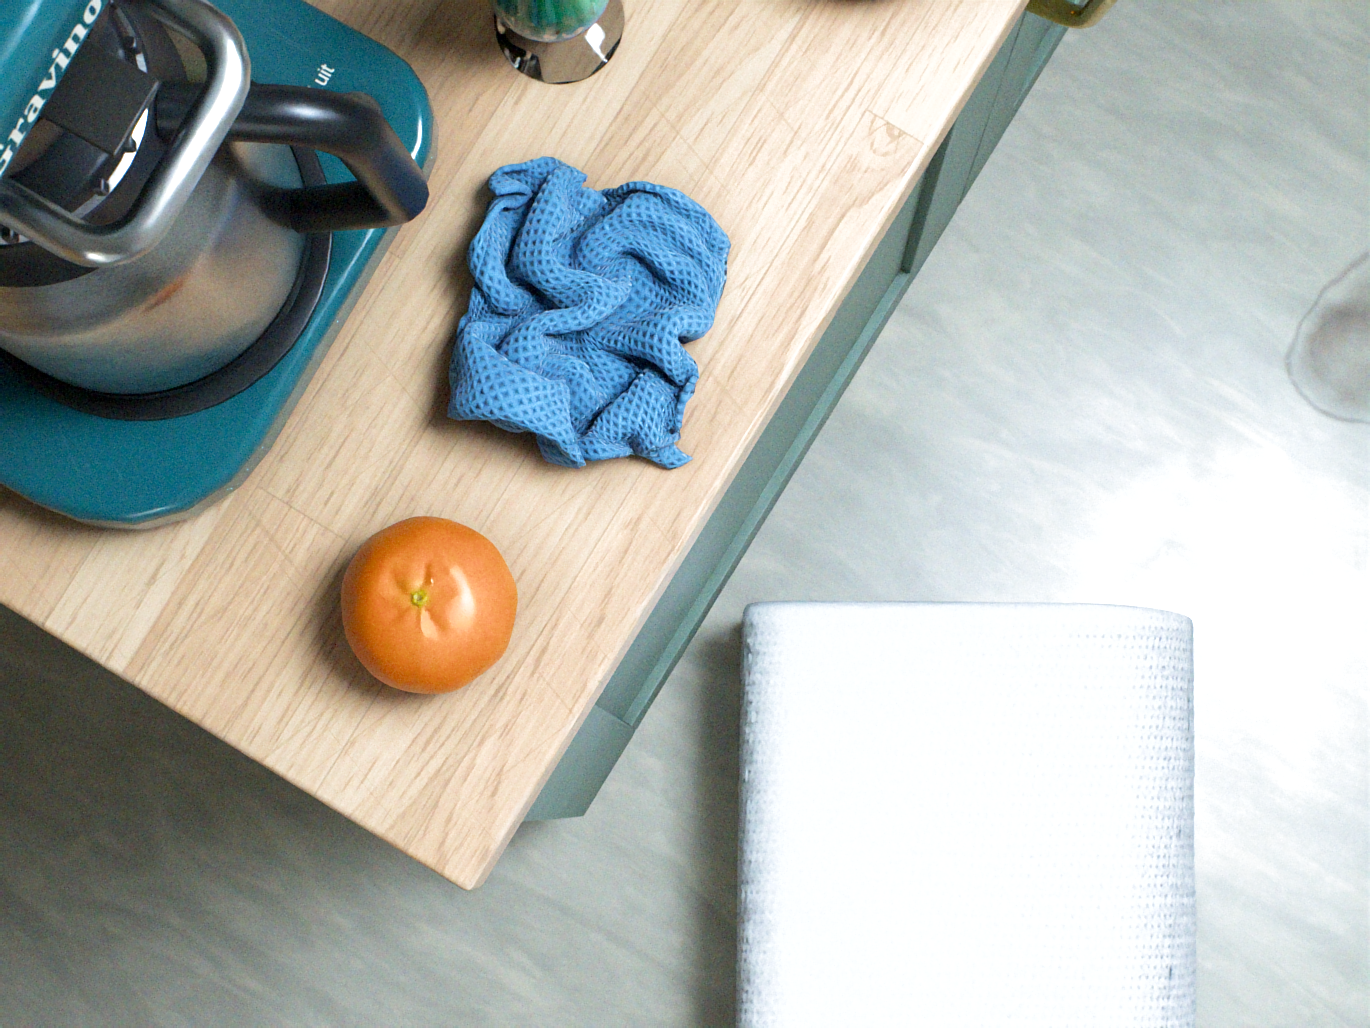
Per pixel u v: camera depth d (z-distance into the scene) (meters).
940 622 1.691
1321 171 1.868
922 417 1.852
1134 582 1.841
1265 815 1.826
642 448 0.927
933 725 1.689
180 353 0.848
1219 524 1.845
